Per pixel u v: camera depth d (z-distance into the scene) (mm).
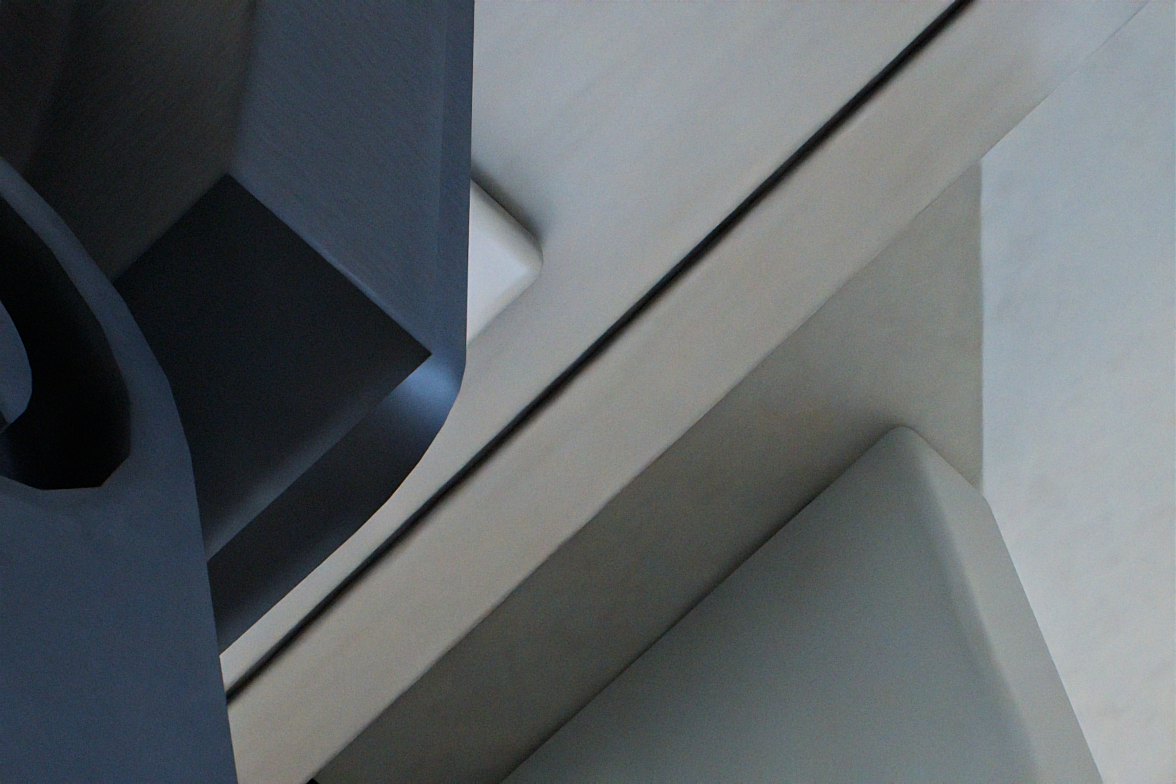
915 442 502
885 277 498
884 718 451
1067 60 437
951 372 507
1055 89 486
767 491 514
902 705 449
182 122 64
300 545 64
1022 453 515
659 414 456
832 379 506
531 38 428
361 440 64
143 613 52
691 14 429
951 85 437
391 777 532
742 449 510
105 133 69
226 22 67
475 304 436
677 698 502
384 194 64
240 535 64
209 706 51
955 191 492
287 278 60
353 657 470
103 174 66
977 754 427
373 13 71
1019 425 513
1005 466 516
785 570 502
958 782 426
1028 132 489
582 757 513
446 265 69
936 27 437
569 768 514
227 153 60
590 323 449
